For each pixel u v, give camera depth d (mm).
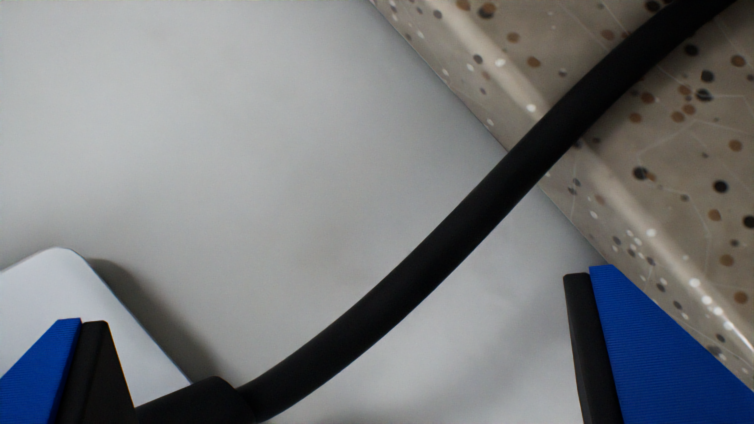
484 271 271
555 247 275
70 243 257
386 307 236
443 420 262
